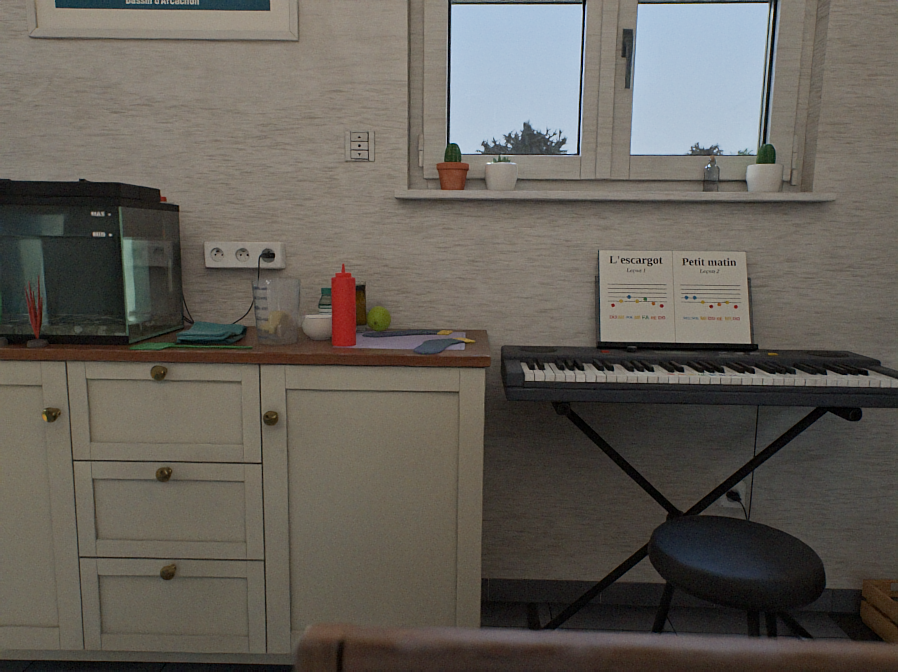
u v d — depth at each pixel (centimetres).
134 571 158.9
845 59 181.0
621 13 185.3
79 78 187.4
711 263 186.4
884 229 186.8
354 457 154.3
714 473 197.8
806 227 187.3
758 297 190.3
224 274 193.8
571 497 200.1
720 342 182.6
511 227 189.6
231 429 154.2
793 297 190.0
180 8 183.1
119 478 155.8
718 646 34.2
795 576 121.3
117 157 190.1
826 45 180.6
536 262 190.7
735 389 155.3
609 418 196.4
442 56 188.1
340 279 155.2
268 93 186.4
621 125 189.3
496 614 197.4
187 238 192.7
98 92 187.8
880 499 197.4
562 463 198.7
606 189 193.8
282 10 182.4
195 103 187.4
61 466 155.8
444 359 148.5
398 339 170.2
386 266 192.1
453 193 181.9
